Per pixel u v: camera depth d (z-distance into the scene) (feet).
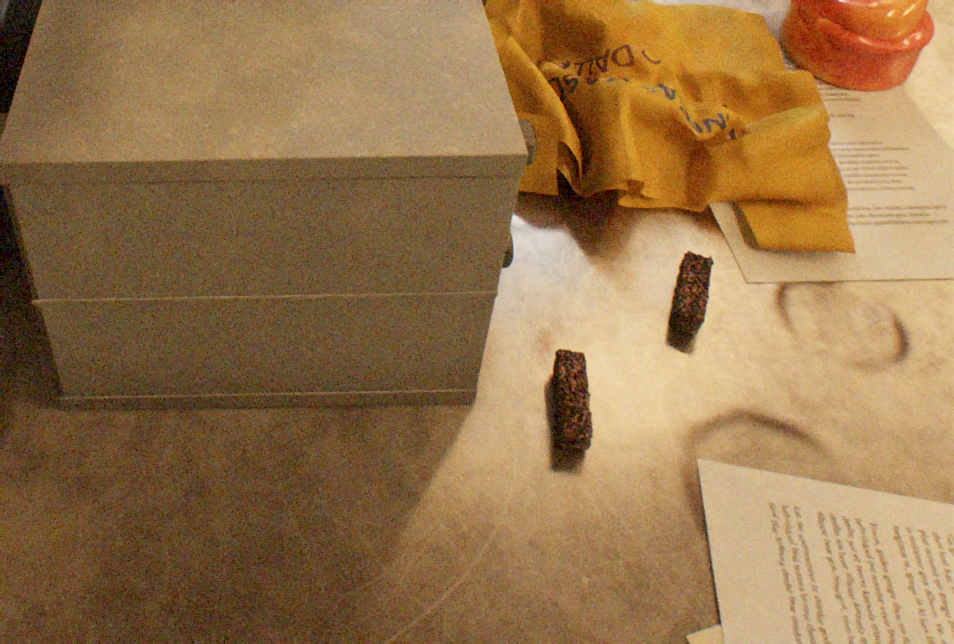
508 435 1.496
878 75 2.070
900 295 1.694
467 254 1.312
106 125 1.236
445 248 1.303
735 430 1.500
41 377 1.580
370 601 1.311
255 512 1.406
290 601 1.312
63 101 1.272
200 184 1.218
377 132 1.222
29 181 1.207
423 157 1.192
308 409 1.532
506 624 1.287
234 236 1.281
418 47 1.355
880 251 1.767
